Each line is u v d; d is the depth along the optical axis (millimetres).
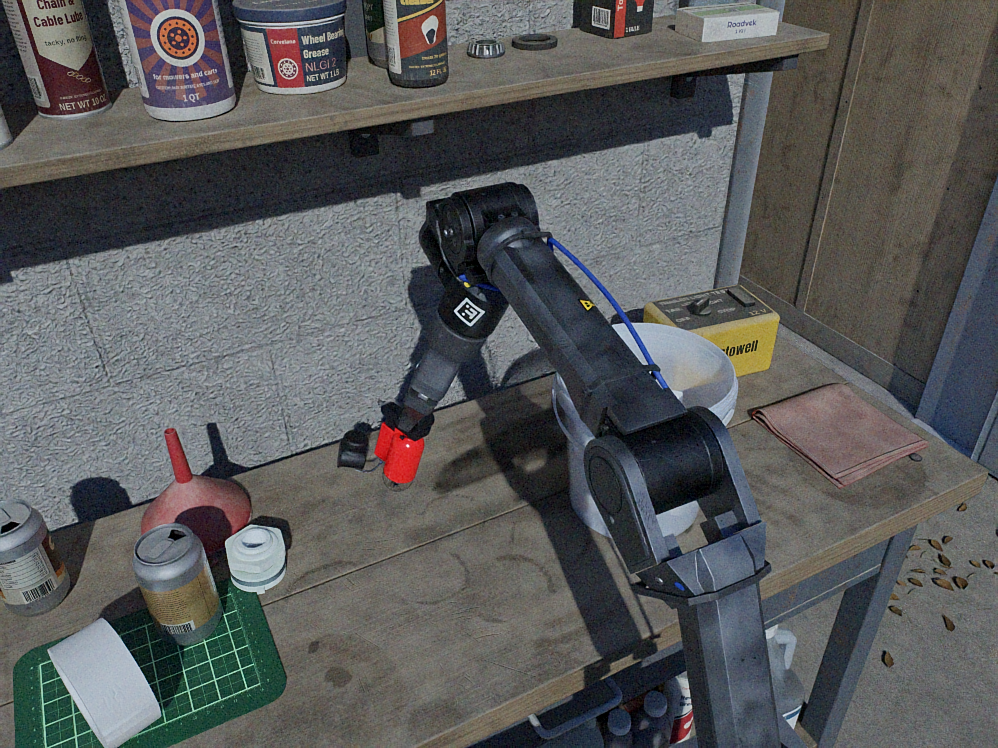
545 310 602
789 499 1006
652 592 518
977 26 2070
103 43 852
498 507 1003
